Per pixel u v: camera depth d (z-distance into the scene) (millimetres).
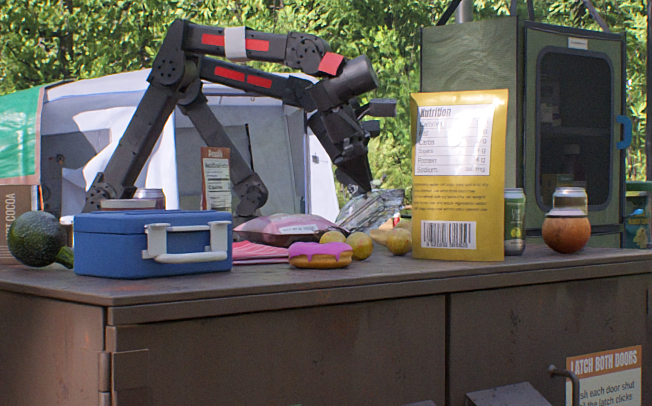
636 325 2176
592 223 2825
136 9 21796
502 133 1951
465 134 1972
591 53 2802
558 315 2013
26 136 8549
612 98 2863
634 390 2175
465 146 1968
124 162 2056
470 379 1860
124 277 1607
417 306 1774
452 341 1830
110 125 8971
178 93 2046
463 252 1962
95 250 1645
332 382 1658
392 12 22505
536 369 1975
